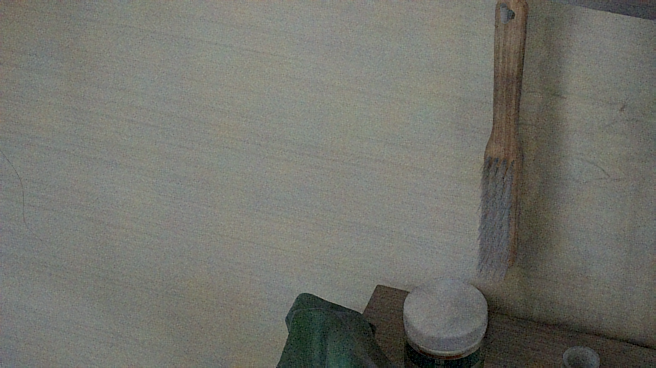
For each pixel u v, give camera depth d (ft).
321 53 4.126
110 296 5.083
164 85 4.402
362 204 4.417
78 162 4.733
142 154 4.610
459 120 4.101
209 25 4.203
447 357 4.067
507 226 4.046
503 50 3.745
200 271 4.844
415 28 3.964
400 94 4.117
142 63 4.379
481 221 4.138
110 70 4.441
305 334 4.034
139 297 5.032
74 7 4.338
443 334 4.023
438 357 4.071
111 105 4.528
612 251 4.193
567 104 3.941
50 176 4.820
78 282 5.098
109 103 4.526
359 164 4.326
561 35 3.816
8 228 5.056
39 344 5.396
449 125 4.124
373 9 3.974
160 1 4.212
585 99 3.911
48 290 5.184
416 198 4.329
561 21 3.791
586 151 4.013
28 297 5.249
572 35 3.805
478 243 4.352
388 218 4.415
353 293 4.659
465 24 3.900
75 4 4.329
